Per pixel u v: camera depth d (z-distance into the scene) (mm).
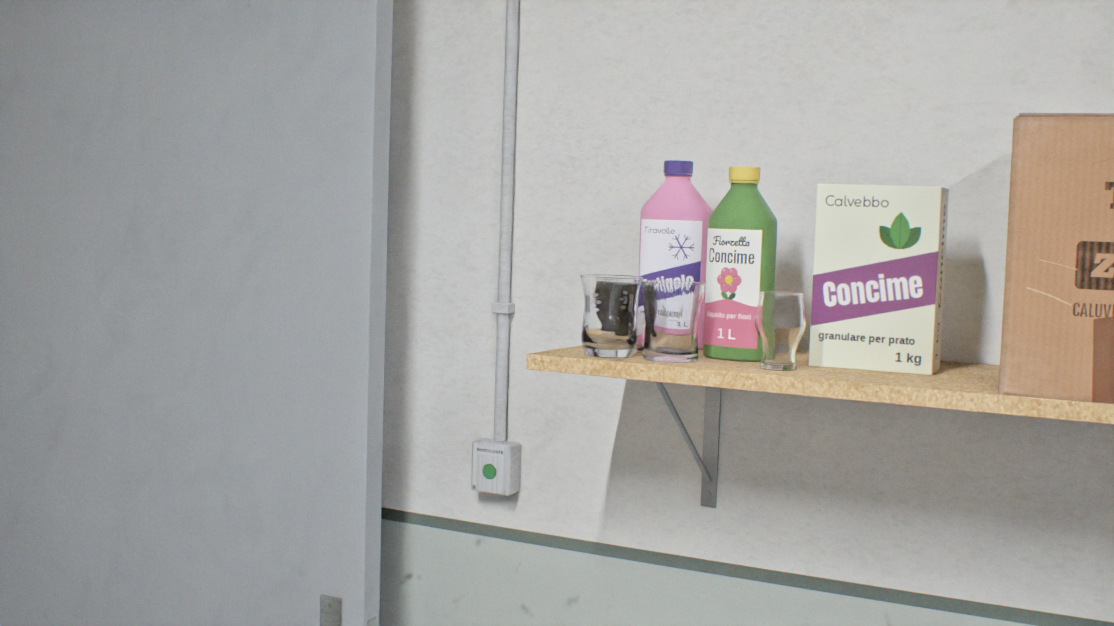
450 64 2045
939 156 1697
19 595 2318
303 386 1981
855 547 1777
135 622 2181
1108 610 1625
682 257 1717
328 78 1929
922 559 1734
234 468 2056
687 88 1859
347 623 1965
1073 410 1324
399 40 2088
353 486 1946
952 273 1697
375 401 1943
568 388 1975
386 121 1921
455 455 2078
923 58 1700
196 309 2076
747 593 1855
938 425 1716
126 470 2171
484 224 2031
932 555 1728
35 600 2298
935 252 1519
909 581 1744
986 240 1674
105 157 2156
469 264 2047
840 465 1782
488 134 2019
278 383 2004
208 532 2090
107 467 2192
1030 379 1346
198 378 2082
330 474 1965
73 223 2200
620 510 1945
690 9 1850
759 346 1606
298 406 1987
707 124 1848
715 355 1629
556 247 1973
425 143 2075
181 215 2081
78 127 2183
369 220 1906
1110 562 1621
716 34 1834
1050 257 1330
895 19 1714
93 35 2156
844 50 1749
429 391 2096
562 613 2000
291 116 1965
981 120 1669
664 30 1871
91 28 2158
